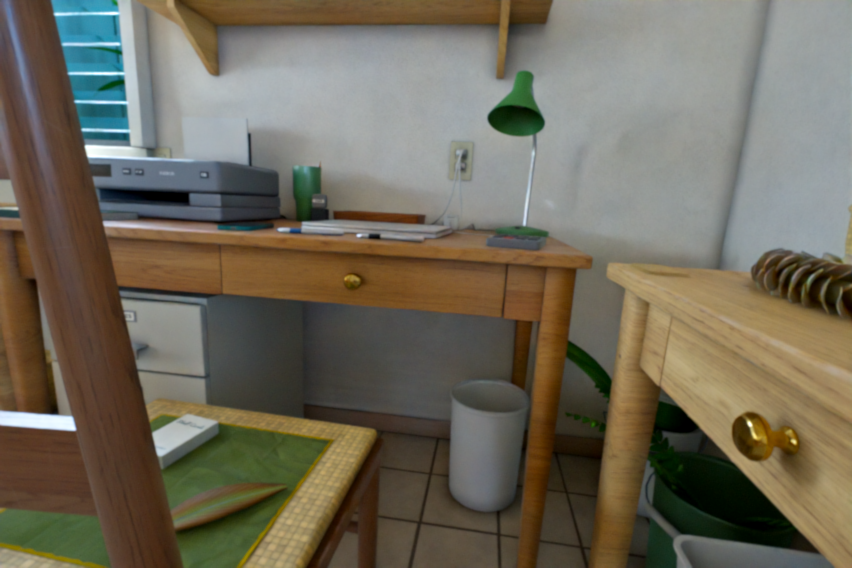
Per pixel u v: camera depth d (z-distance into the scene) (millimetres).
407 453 1371
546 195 1282
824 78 902
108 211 976
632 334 571
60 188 173
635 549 1025
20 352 949
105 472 212
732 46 1139
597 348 1349
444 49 1245
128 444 215
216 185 1003
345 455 596
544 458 815
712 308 341
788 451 290
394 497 1163
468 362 1422
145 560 234
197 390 934
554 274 742
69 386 198
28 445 223
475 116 1268
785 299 397
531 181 1181
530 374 1398
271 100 1348
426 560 963
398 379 1472
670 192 1230
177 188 1019
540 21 1178
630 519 626
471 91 1256
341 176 1363
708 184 1212
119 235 825
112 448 210
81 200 180
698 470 976
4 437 223
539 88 1228
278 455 586
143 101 1366
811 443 275
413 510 1118
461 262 778
